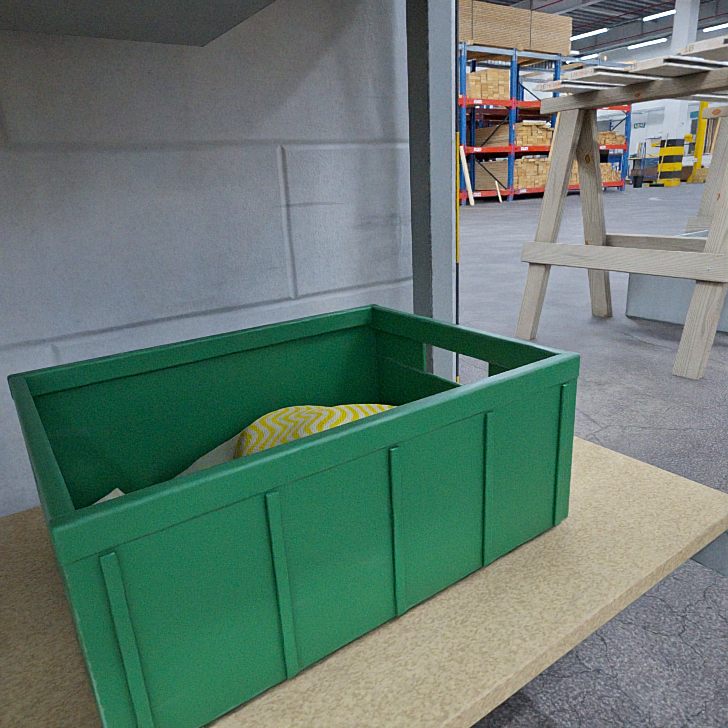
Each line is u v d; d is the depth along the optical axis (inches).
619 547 19.61
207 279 27.59
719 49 48.28
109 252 24.83
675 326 79.42
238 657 13.55
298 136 28.60
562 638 16.01
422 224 31.45
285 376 25.93
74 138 23.11
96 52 22.88
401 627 16.61
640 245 77.69
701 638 27.03
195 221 26.64
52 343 24.35
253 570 13.22
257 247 28.69
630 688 24.63
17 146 22.09
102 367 21.04
